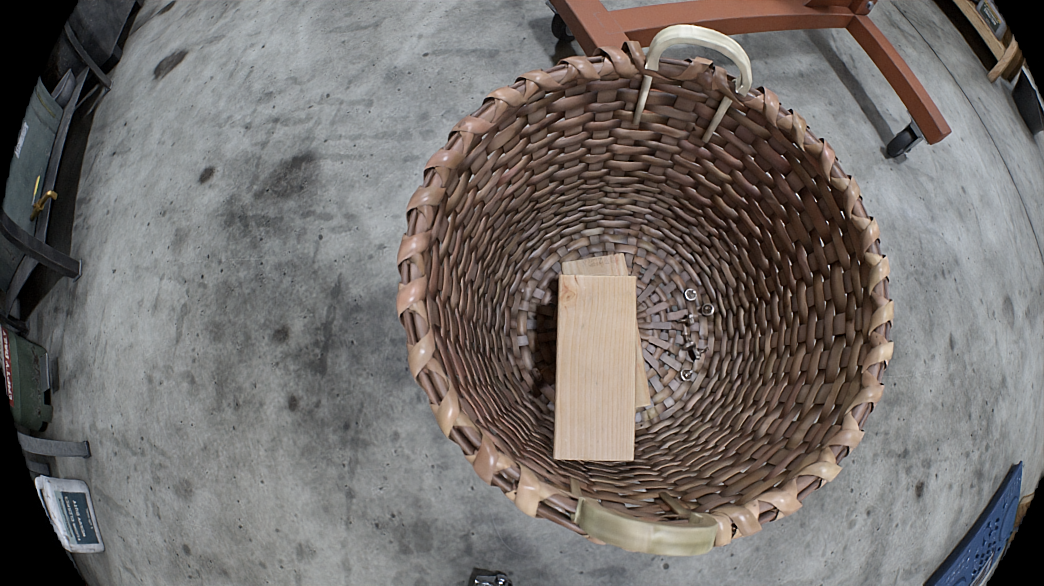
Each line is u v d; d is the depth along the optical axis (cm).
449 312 43.8
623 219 68.1
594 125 50.4
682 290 66.8
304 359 63.3
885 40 65.2
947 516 53.6
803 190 44.2
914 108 63.3
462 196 43.3
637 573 54.7
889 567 52.0
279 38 84.5
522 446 43.0
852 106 80.2
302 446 59.4
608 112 48.8
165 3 97.2
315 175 72.7
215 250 68.6
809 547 54.7
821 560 53.9
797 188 44.6
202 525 54.2
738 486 35.9
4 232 32.7
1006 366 62.1
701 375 62.6
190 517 54.4
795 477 30.6
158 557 50.9
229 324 64.7
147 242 69.2
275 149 74.6
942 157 77.9
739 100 41.6
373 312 65.7
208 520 54.6
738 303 61.2
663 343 63.7
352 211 70.6
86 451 54.1
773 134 42.8
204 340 63.7
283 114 77.2
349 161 73.5
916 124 64.5
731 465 41.7
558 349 45.9
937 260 69.5
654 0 87.2
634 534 23.5
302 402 61.4
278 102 78.2
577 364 45.4
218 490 56.4
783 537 55.5
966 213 73.5
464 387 40.4
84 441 54.7
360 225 69.8
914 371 62.8
